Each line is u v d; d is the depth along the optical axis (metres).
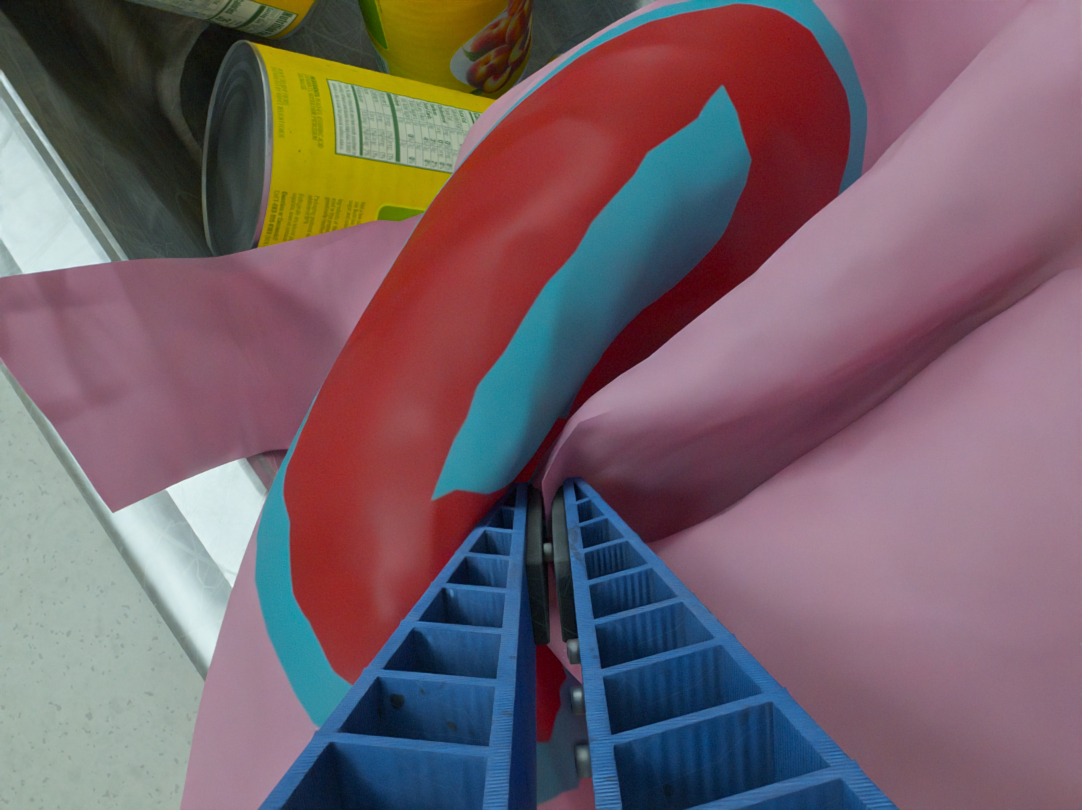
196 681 0.187
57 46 0.283
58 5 0.310
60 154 0.206
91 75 0.302
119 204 0.225
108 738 0.185
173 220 0.269
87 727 0.186
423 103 0.272
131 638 0.188
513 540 0.103
